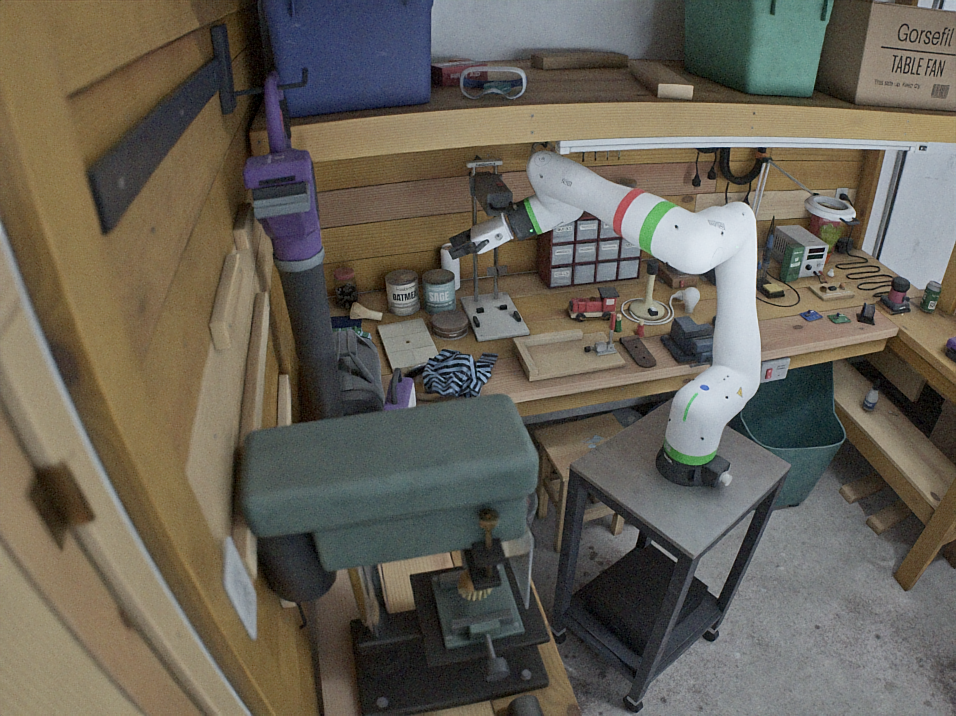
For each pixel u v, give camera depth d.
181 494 0.529
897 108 1.624
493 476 0.769
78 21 0.373
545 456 2.382
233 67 1.179
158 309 0.576
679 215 1.292
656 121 1.450
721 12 1.572
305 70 1.043
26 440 0.316
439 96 1.469
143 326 0.525
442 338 2.046
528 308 2.200
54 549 0.328
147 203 0.568
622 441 1.676
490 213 1.839
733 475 1.551
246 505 0.718
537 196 1.600
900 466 2.188
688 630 1.879
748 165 2.362
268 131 1.023
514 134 1.400
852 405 2.515
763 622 2.102
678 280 2.286
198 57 0.843
